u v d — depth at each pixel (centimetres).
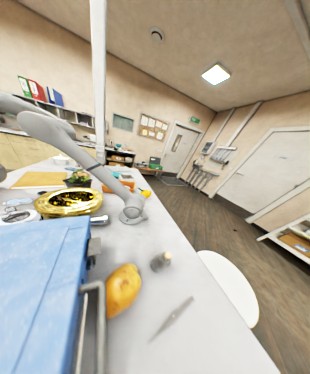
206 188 278.2
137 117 218.2
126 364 14.4
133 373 13.9
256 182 182.9
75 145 24.0
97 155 97.9
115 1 93.0
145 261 27.5
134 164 254.5
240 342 18.3
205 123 273.4
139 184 77.0
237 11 82.1
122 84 178.8
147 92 195.8
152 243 33.0
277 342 62.5
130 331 16.9
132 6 93.8
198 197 253.8
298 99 146.1
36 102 148.7
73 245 15.6
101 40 57.3
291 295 89.1
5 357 7.4
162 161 323.3
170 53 131.1
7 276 11.1
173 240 35.8
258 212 177.1
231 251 119.7
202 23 94.4
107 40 133.2
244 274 97.5
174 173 375.4
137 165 255.1
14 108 20.1
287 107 155.0
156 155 294.3
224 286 46.2
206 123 274.2
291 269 114.2
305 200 135.8
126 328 17.1
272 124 168.7
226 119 235.5
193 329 18.5
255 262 112.6
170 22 99.1
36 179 52.1
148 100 204.4
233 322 20.4
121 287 17.6
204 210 198.2
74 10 107.7
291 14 76.0
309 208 132.8
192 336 17.8
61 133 21.7
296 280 103.2
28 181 49.1
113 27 115.6
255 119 189.6
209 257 57.9
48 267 12.5
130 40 126.1
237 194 209.2
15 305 9.5
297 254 116.3
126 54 148.3
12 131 153.6
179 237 37.7
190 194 261.1
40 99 148.6
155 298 21.2
